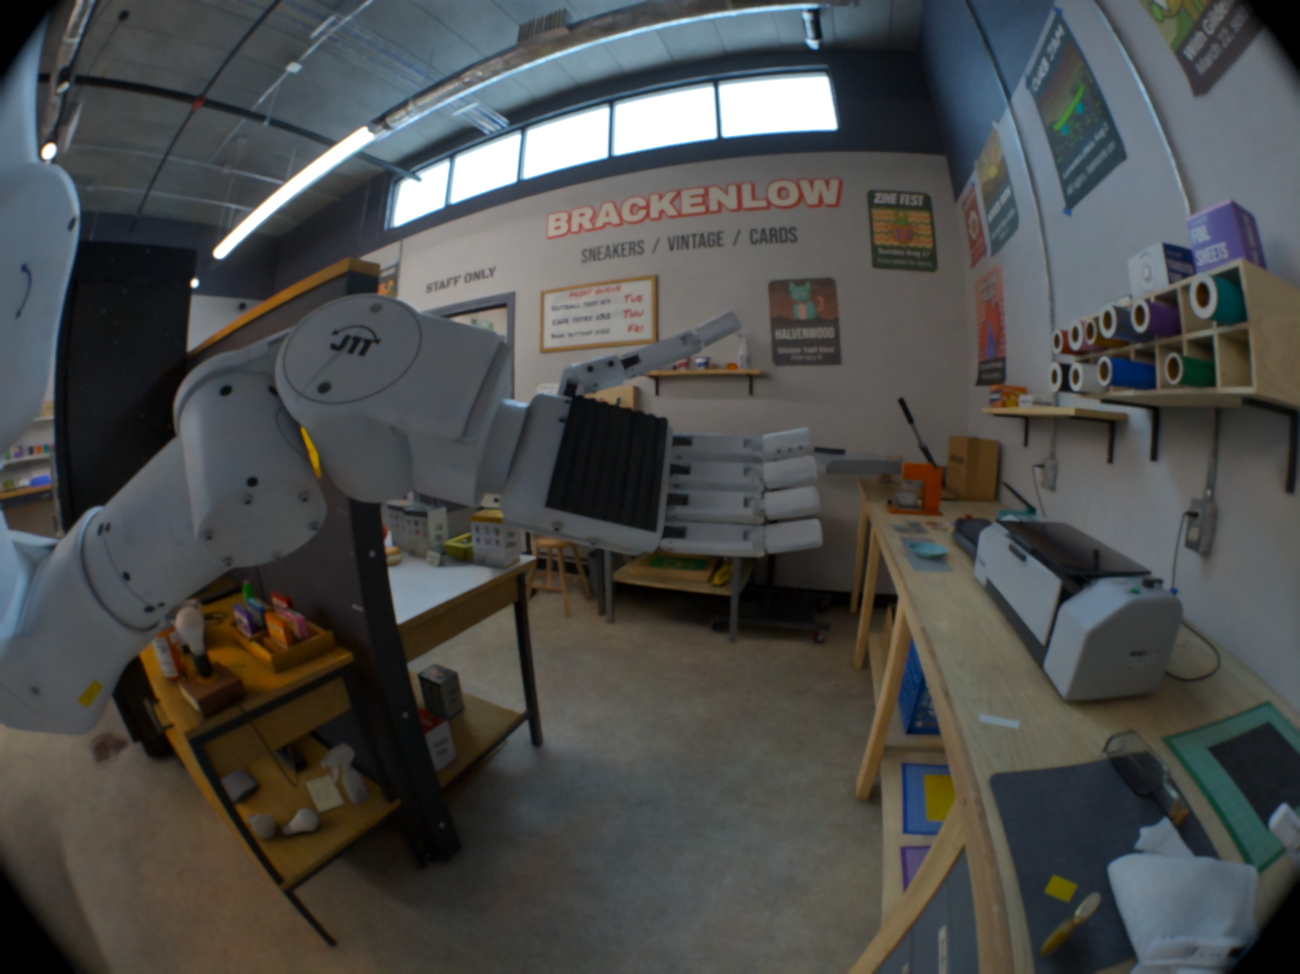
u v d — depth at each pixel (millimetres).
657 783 1369
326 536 858
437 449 201
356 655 884
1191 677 353
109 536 126
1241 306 237
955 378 2414
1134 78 376
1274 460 282
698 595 3101
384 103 2667
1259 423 323
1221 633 388
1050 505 1338
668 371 2868
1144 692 370
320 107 2419
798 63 2377
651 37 2334
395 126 2342
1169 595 362
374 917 676
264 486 164
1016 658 585
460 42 2154
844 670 2045
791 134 2513
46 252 54
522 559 1453
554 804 1248
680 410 3054
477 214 3436
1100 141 656
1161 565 652
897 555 1185
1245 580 344
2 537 74
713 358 2932
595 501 234
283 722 642
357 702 814
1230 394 303
